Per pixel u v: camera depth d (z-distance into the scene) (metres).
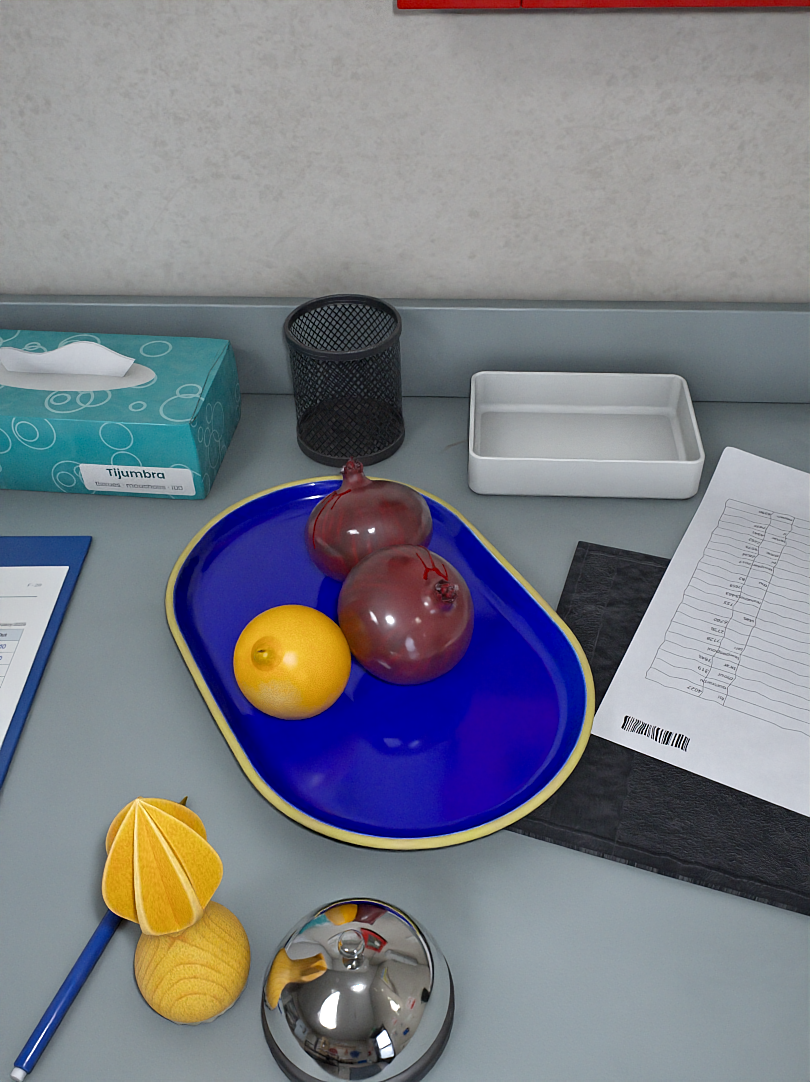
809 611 0.620
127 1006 0.457
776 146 0.678
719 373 0.778
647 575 0.648
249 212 0.734
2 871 0.508
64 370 0.727
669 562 0.657
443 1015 0.428
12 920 0.489
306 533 0.616
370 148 0.697
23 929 0.485
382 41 0.651
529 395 0.783
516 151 0.692
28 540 0.689
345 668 0.543
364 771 0.535
